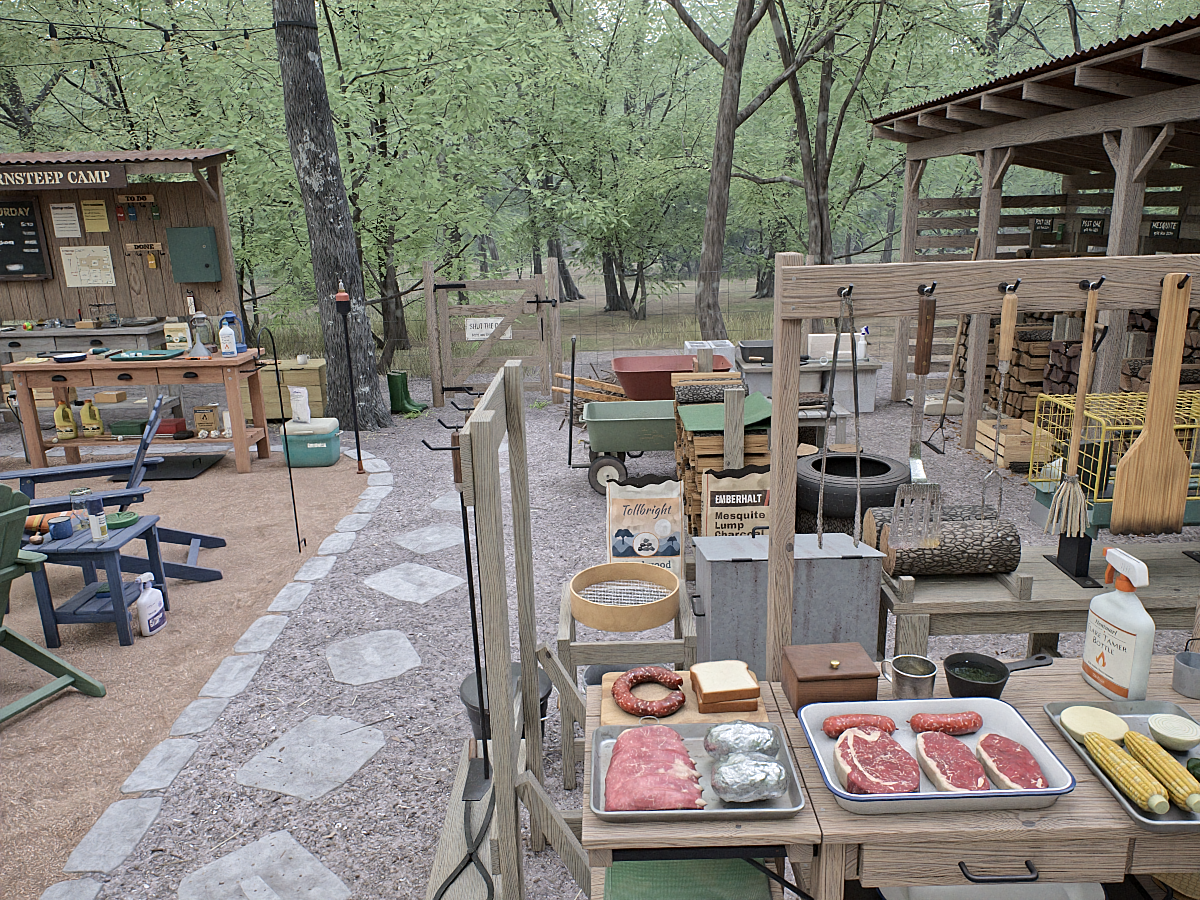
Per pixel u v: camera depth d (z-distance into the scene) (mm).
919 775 1405
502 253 21214
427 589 4334
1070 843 1348
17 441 7495
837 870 1380
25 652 3540
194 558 4643
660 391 6372
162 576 4140
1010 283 1541
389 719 3245
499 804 1838
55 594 4413
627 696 1629
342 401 7503
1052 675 1760
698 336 11501
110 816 2757
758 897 1651
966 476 5862
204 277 7739
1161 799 1328
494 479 1660
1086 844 1348
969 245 7697
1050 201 7603
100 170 7064
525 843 2588
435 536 5035
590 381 6810
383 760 3004
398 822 2698
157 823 2728
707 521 4023
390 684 3480
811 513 4417
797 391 1609
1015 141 5619
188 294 7905
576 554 4730
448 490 5870
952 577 2852
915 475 1586
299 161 6995
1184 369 5040
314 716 3270
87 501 3719
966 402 6445
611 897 1659
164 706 3375
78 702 3422
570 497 5659
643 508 4002
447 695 3393
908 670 1712
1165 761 1401
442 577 4471
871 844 1347
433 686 3460
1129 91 4331
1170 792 1364
